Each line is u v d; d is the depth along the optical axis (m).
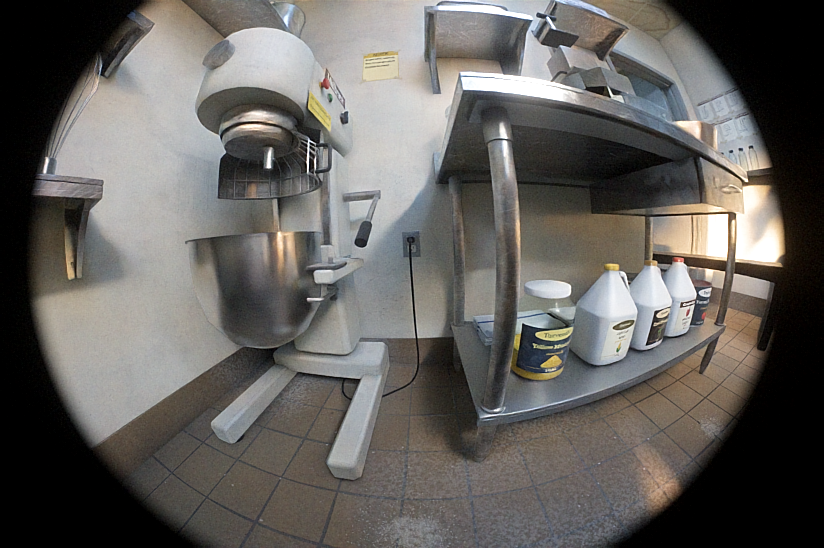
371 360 0.732
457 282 0.798
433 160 0.843
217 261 0.304
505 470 0.335
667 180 0.334
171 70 0.304
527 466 0.329
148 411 0.258
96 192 0.139
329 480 0.329
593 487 0.191
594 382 0.350
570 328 0.391
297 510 0.220
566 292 0.400
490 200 0.845
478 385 0.445
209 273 0.303
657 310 0.358
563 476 0.261
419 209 0.869
